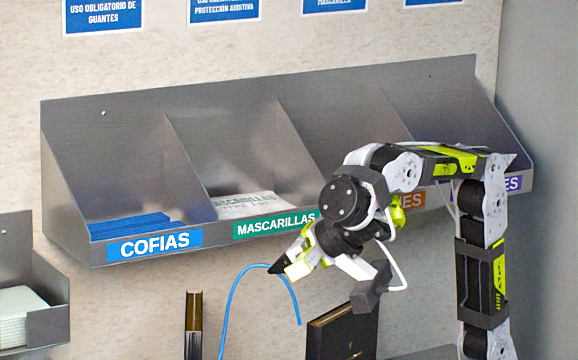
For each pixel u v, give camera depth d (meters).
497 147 2.363
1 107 1.949
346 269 1.936
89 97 2.014
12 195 1.997
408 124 2.345
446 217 2.456
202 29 2.085
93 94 2.019
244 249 2.243
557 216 2.336
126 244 1.921
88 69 2.004
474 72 2.390
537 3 2.305
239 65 2.138
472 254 2.120
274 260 2.281
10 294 1.988
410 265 2.443
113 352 2.166
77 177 2.041
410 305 2.470
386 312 2.445
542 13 2.299
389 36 2.274
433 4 2.300
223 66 2.123
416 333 2.498
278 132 2.199
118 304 2.146
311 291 2.341
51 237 2.009
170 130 2.079
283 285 2.306
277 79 2.178
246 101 2.160
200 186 2.021
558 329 2.373
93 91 2.018
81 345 2.131
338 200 1.841
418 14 2.293
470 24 2.358
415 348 2.507
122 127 2.057
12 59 1.937
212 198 2.141
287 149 2.183
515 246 2.440
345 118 2.271
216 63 2.115
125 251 1.924
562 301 2.355
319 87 2.226
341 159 2.291
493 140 2.369
